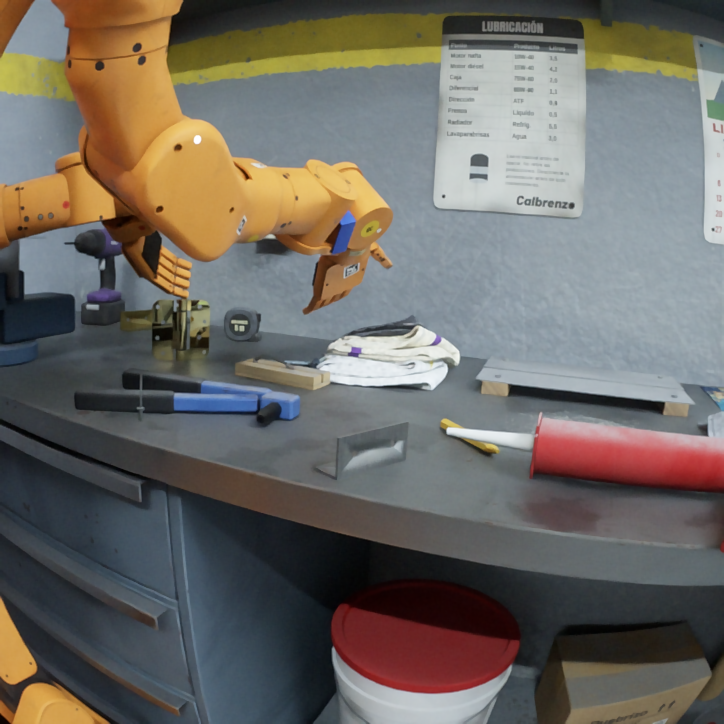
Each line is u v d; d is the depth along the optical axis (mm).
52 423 607
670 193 991
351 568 1145
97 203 671
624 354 1061
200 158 434
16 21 347
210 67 1303
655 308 1029
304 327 1291
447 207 1146
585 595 1135
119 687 708
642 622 1091
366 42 1162
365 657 766
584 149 1037
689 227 986
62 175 649
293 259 1281
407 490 494
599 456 494
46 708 377
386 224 787
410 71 1138
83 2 288
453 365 992
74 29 319
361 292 1234
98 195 671
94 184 664
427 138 1145
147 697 643
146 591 629
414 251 1184
